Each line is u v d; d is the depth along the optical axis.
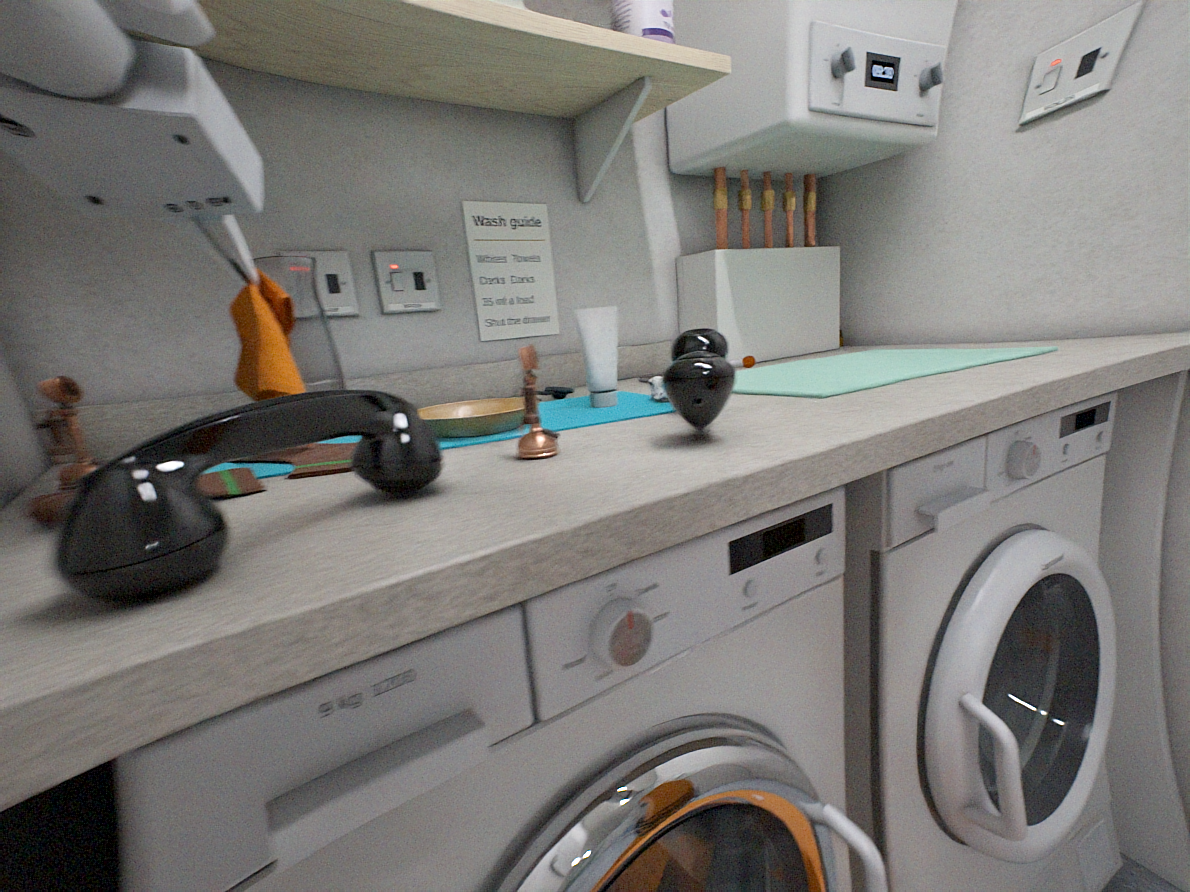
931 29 1.057
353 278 0.867
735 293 1.144
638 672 0.498
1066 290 1.070
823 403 0.674
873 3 0.969
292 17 0.665
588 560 0.358
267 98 0.789
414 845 0.408
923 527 0.727
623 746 0.515
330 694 0.360
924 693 0.808
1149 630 1.073
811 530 0.604
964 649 0.768
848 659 0.769
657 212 1.151
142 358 0.750
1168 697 1.102
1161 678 1.100
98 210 0.483
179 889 0.335
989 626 0.770
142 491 0.289
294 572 0.315
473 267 0.960
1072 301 1.066
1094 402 0.953
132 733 0.246
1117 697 1.128
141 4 0.410
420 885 0.415
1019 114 1.089
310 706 0.355
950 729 0.765
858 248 1.346
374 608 0.291
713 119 1.032
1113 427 1.041
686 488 0.400
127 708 0.244
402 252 0.892
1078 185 1.044
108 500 0.283
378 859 0.395
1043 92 1.057
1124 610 1.086
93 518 0.280
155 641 0.255
